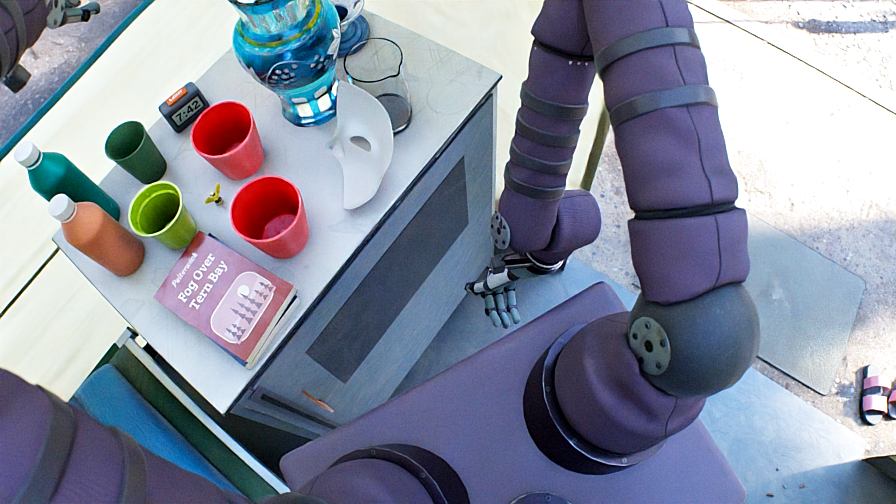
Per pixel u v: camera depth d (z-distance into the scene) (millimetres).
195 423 1196
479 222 1349
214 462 1159
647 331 449
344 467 521
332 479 505
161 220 871
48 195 751
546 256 761
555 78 563
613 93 456
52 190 746
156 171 906
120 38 906
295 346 848
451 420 619
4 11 336
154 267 858
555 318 659
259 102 979
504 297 1720
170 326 815
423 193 959
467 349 1661
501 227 699
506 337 657
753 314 430
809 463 1441
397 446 588
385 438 614
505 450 601
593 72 565
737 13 2155
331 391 1098
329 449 612
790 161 1856
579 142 1163
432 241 1130
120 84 983
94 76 903
